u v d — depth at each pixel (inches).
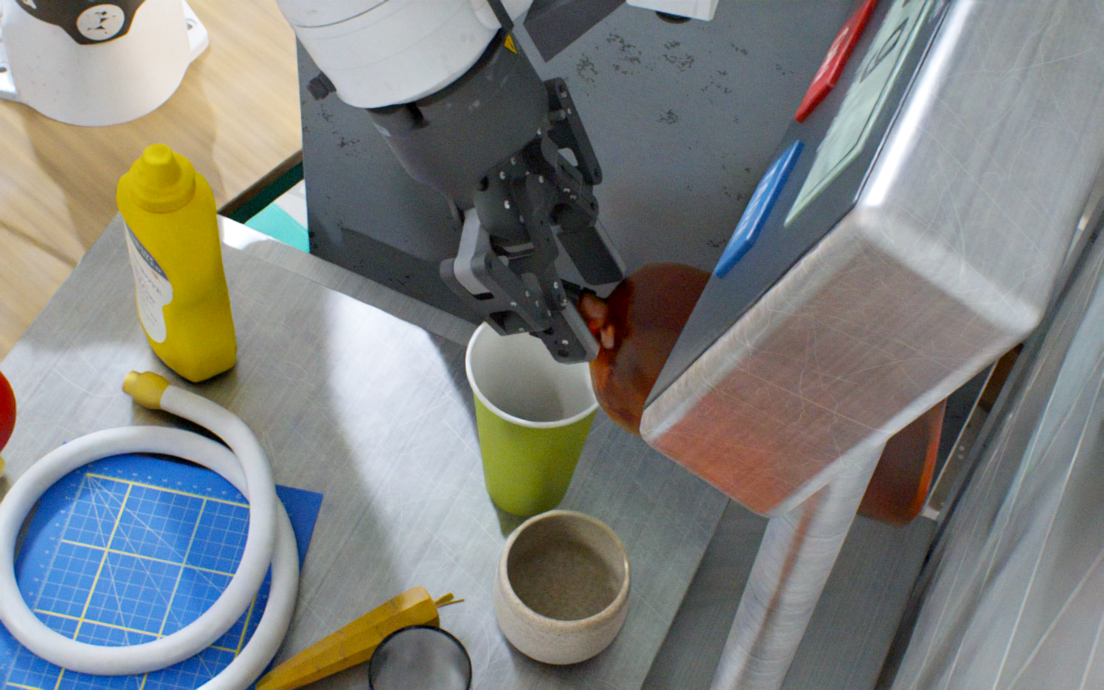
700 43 48.54
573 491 48.63
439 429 49.39
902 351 18.82
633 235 55.99
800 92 48.47
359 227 61.54
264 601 46.10
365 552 47.19
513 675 45.61
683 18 30.30
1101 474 24.51
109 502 47.32
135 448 47.79
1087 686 18.52
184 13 63.52
